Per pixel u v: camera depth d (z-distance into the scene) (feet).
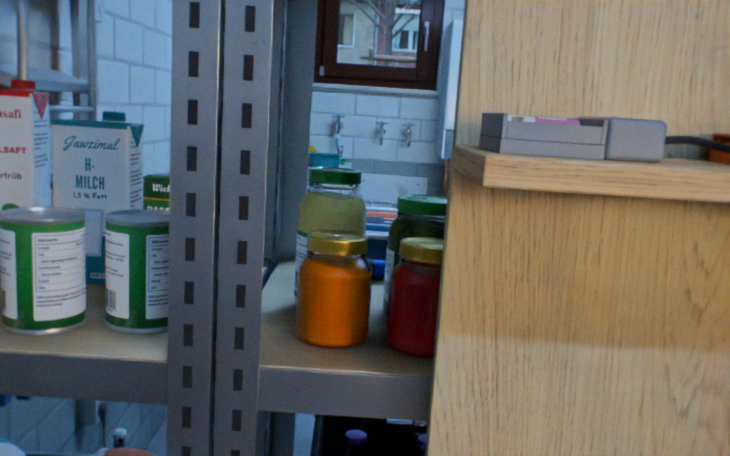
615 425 1.814
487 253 1.731
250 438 1.994
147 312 2.157
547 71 1.649
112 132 2.586
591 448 1.826
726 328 1.764
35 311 2.074
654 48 1.639
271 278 2.962
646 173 1.261
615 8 1.623
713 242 1.724
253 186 1.861
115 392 1.979
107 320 2.204
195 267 1.902
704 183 1.264
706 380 1.790
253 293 1.915
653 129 1.352
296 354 2.074
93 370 1.967
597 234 1.721
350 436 2.901
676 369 1.785
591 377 1.790
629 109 1.665
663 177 1.262
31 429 5.063
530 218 1.714
